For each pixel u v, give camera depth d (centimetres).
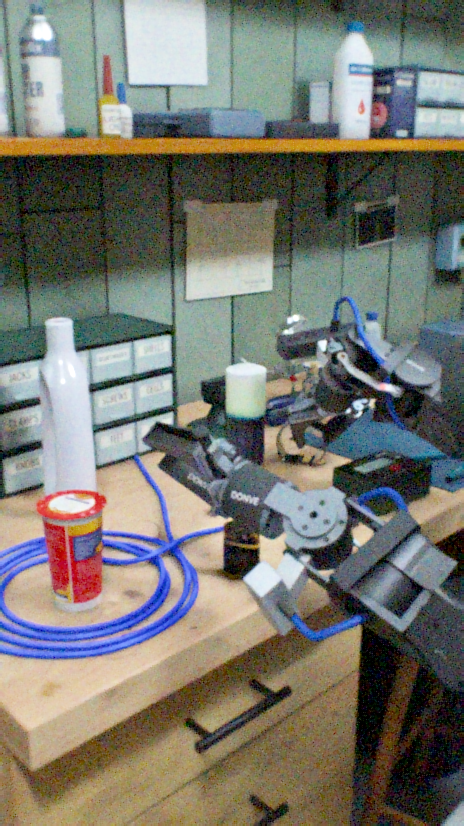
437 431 98.3
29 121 105.6
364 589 65.8
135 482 115.2
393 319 189.3
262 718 95.8
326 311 172.3
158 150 108.9
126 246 133.6
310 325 169.7
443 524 107.2
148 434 80.4
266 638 86.3
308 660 99.7
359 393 114.3
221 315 151.4
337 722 107.7
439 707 174.9
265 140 121.8
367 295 180.8
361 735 196.6
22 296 122.4
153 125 123.4
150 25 126.6
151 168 133.5
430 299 198.3
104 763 79.4
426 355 101.6
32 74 103.5
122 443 121.8
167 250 139.6
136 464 121.7
